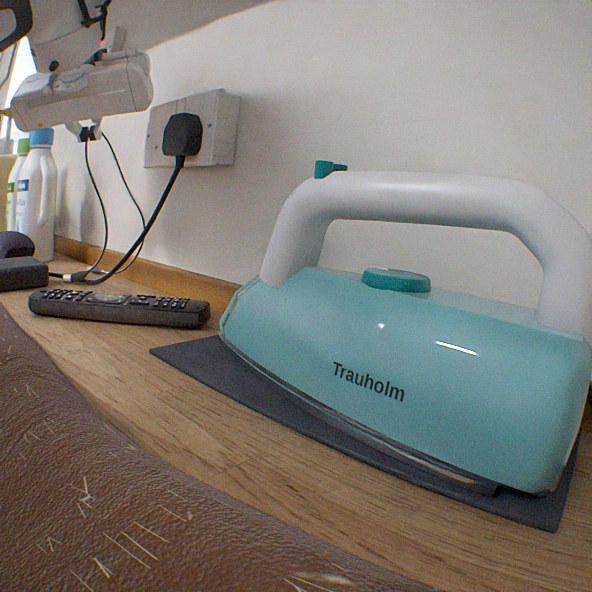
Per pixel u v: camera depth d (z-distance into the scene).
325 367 0.241
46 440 0.111
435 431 0.189
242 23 0.430
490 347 0.180
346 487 0.185
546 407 0.156
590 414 0.239
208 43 0.470
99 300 0.383
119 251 0.649
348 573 0.069
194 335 0.379
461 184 0.208
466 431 0.179
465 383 0.182
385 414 0.209
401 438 0.203
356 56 0.346
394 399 0.206
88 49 0.373
